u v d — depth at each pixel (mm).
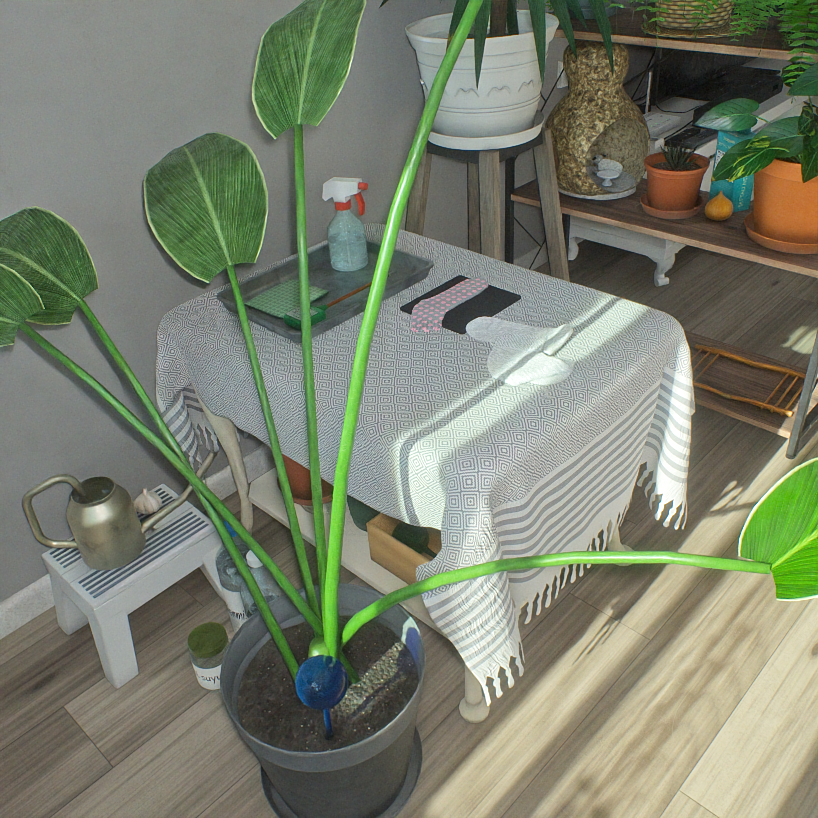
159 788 1422
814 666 1537
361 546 1668
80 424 1694
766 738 1424
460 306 1532
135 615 1753
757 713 1465
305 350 1083
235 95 1682
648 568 1767
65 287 1174
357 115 1940
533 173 2821
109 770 1456
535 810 1346
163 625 1725
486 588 1194
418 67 2028
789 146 1710
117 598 1535
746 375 2219
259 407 1445
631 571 1763
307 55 1076
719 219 2001
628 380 1340
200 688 1588
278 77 1072
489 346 1413
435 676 1575
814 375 1888
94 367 1670
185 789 1417
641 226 2029
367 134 1985
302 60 1074
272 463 2136
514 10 1760
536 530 1281
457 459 1149
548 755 1425
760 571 878
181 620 1733
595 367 1319
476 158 1845
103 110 1494
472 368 1358
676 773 1382
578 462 1318
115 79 1489
